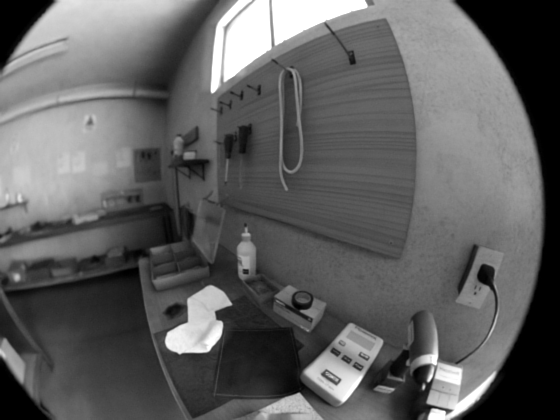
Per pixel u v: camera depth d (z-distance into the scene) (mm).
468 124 106
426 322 140
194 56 992
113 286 1507
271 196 546
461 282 142
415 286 239
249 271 586
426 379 63
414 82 170
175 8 580
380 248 296
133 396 460
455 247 168
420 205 229
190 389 200
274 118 474
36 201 984
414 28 95
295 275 534
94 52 657
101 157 1596
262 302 466
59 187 1241
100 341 767
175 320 386
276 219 544
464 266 146
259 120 528
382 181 276
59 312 792
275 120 473
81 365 460
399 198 253
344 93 291
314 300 403
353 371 194
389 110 227
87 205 1576
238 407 176
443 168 177
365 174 303
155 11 539
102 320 988
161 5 496
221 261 733
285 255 559
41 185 1020
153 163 2086
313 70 330
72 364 412
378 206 291
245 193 659
